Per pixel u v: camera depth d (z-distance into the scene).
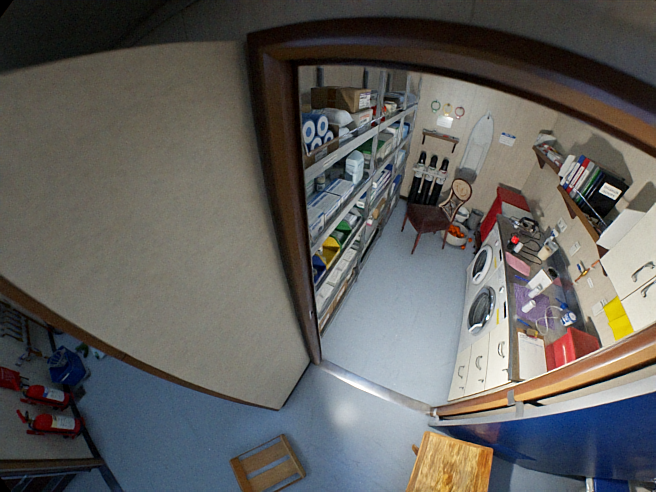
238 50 0.288
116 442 0.987
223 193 0.412
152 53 0.178
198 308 0.442
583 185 0.974
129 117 0.195
